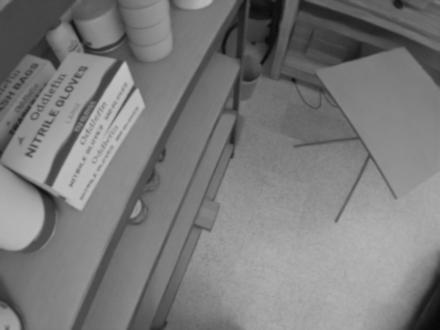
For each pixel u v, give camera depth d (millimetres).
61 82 433
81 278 421
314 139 1971
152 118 544
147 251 805
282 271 1609
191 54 614
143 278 772
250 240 1691
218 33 666
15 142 387
